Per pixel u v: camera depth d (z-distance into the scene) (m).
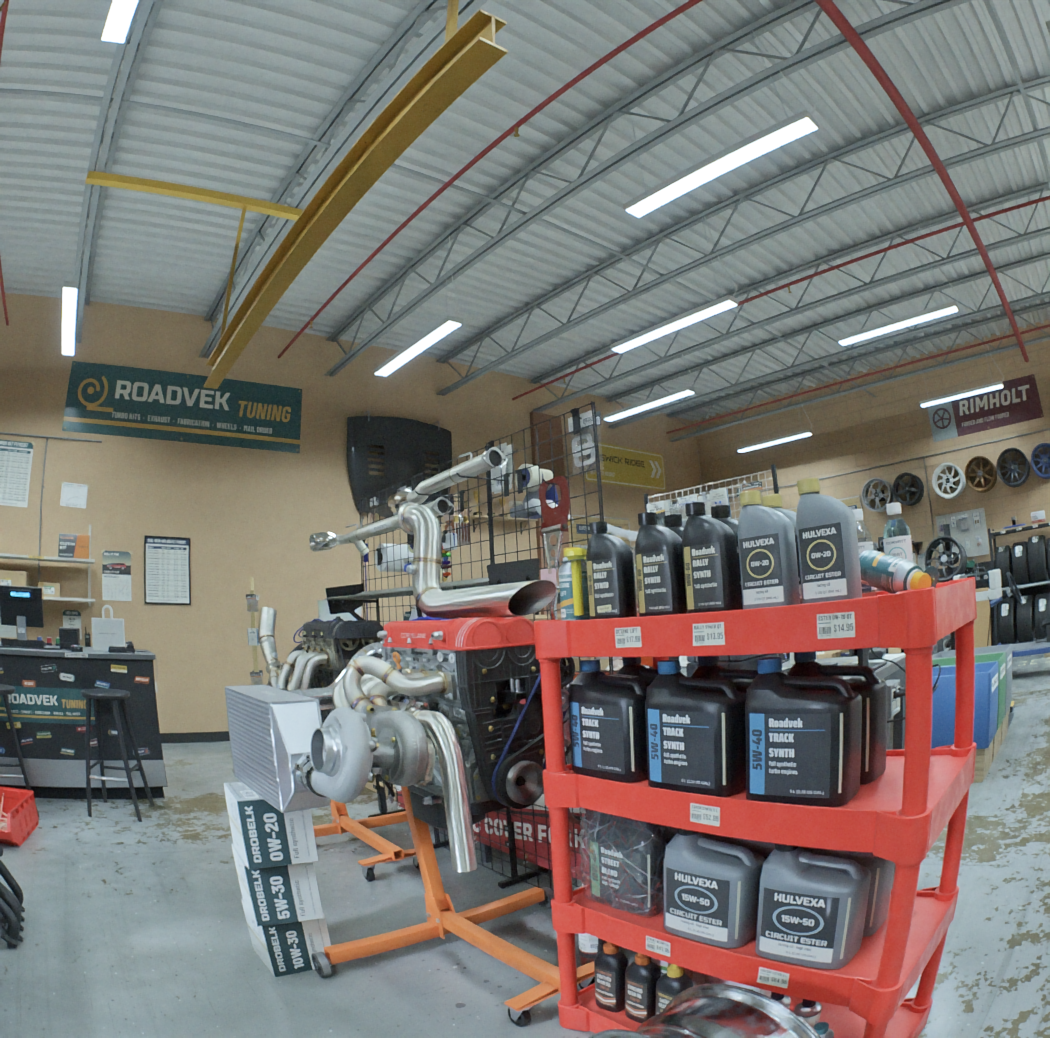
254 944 1.572
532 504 2.452
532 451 8.334
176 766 4.047
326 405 6.545
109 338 4.975
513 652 1.644
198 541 5.421
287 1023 1.182
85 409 4.759
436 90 1.409
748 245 4.419
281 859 1.519
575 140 3.765
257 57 2.663
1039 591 6.229
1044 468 6.259
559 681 1.436
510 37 2.819
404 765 1.330
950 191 3.191
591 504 8.918
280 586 5.918
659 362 6.875
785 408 8.704
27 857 1.772
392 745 1.362
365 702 1.522
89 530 4.674
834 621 0.947
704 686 1.213
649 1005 1.176
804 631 0.988
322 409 6.508
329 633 2.669
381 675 1.568
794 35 2.665
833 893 0.883
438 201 4.444
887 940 0.738
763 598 1.076
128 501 4.991
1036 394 6.338
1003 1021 0.752
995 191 3.840
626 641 1.288
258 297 2.604
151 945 1.431
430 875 1.852
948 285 5.523
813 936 0.888
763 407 9.862
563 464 8.590
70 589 4.473
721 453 10.465
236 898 1.987
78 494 4.647
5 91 1.719
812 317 6.781
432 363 7.537
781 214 4.672
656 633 1.232
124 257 4.341
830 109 3.332
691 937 1.094
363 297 5.860
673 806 1.155
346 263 5.213
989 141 3.235
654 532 1.286
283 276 2.289
